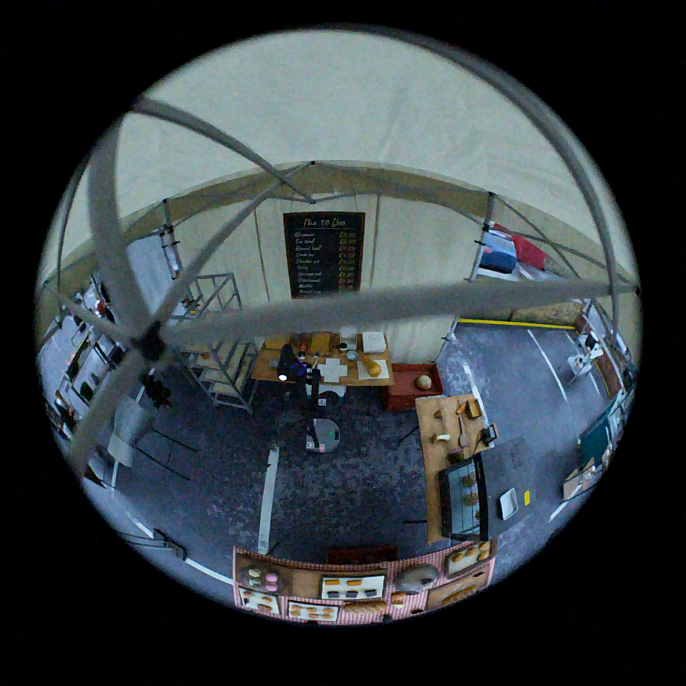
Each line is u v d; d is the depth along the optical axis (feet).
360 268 5.368
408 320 0.477
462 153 2.309
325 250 5.089
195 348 4.863
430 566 1.228
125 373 0.394
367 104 1.458
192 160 2.312
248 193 4.127
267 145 2.548
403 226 4.682
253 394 6.977
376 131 2.196
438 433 4.046
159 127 0.831
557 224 1.705
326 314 0.475
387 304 0.450
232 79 0.579
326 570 1.538
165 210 3.896
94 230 0.194
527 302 0.410
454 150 2.295
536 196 1.739
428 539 1.965
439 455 3.597
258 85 0.855
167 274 5.633
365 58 0.513
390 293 0.445
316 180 3.999
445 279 5.631
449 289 0.420
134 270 5.284
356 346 6.311
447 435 3.841
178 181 3.053
